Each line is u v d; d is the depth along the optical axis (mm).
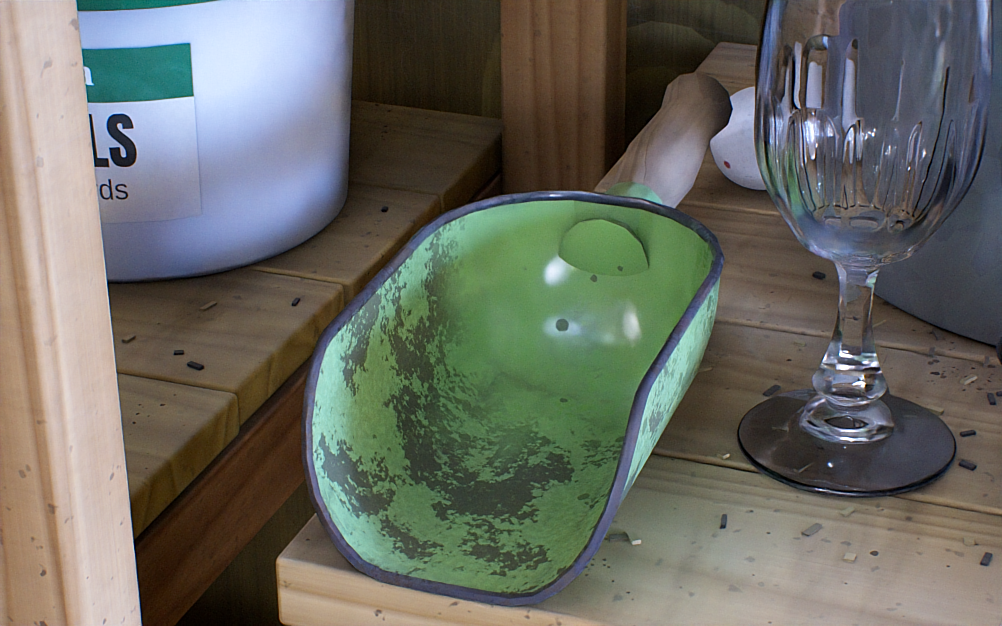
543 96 989
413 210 936
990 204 723
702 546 635
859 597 610
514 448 684
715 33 1060
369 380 657
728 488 664
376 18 1123
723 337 758
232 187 859
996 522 646
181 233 859
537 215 724
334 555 632
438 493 657
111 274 865
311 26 856
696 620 600
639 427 593
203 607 1347
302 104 868
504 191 1019
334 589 627
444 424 685
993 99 706
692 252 701
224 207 862
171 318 841
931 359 741
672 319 712
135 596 615
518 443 687
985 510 654
